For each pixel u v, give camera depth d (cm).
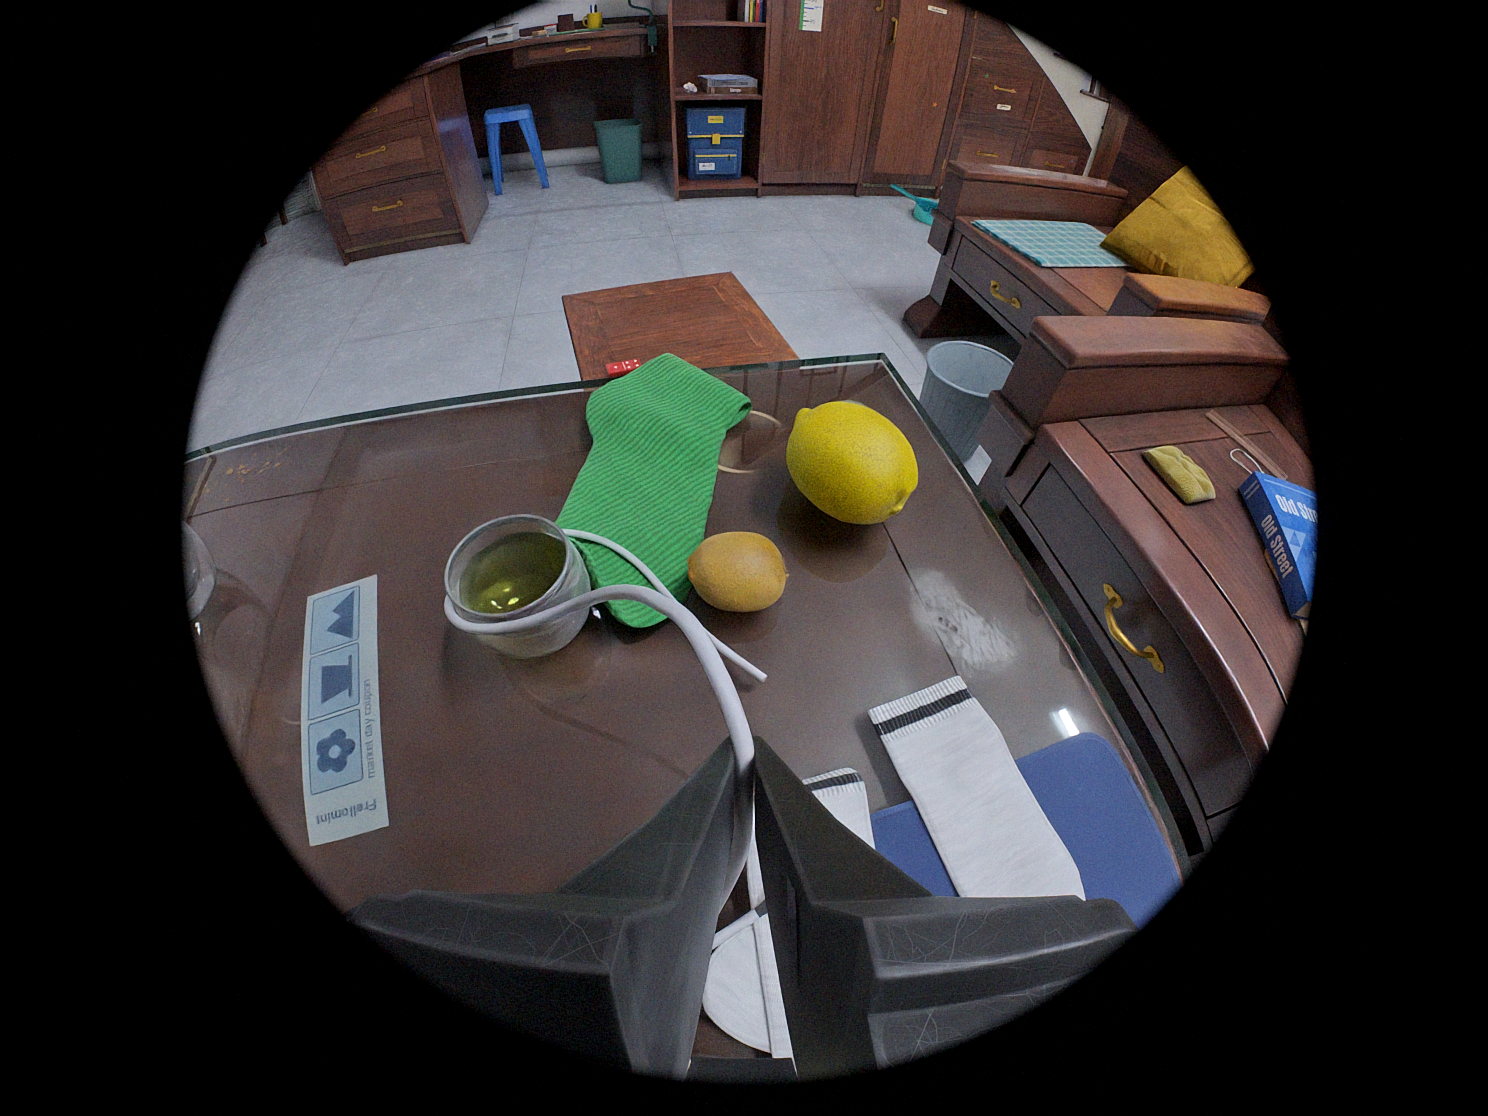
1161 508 59.7
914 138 228.7
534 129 224.8
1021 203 127.0
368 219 176.6
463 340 147.2
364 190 167.0
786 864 7.1
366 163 159.5
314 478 36.1
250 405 126.8
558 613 17.1
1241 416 75.3
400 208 177.6
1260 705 42.4
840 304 168.3
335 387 131.6
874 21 182.2
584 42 190.5
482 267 181.2
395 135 155.2
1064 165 249.7
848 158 231.8
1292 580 49.5
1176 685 52.6
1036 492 73.3
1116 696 83.0
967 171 117.6
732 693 10.7
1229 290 84.7
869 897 5.8
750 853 20.1
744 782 10.5
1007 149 239.1
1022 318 111.9
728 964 18.3
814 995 5.5
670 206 226.9
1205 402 75.1
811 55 192.0
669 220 214.5
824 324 159.0
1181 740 52.0
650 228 207.6
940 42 192.3
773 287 174.3
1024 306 110.5
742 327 81.7
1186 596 51.1
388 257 190.4
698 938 7.1
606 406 37.8
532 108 246.4
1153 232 102.4
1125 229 110.2
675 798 8.5
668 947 5.4
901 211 237.5
